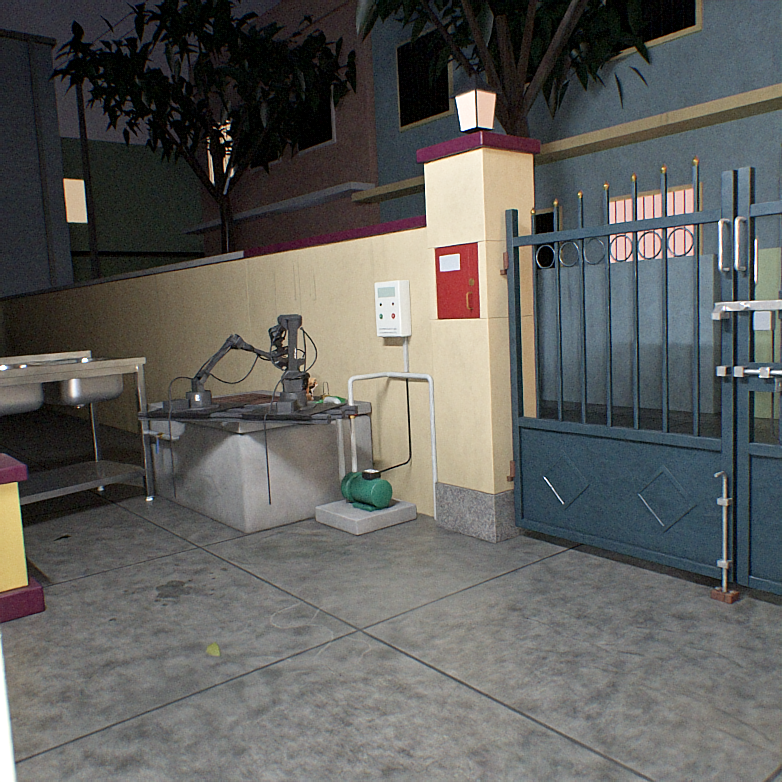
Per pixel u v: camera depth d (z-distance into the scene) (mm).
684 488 2672
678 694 1966
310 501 3812
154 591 2896
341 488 3736
